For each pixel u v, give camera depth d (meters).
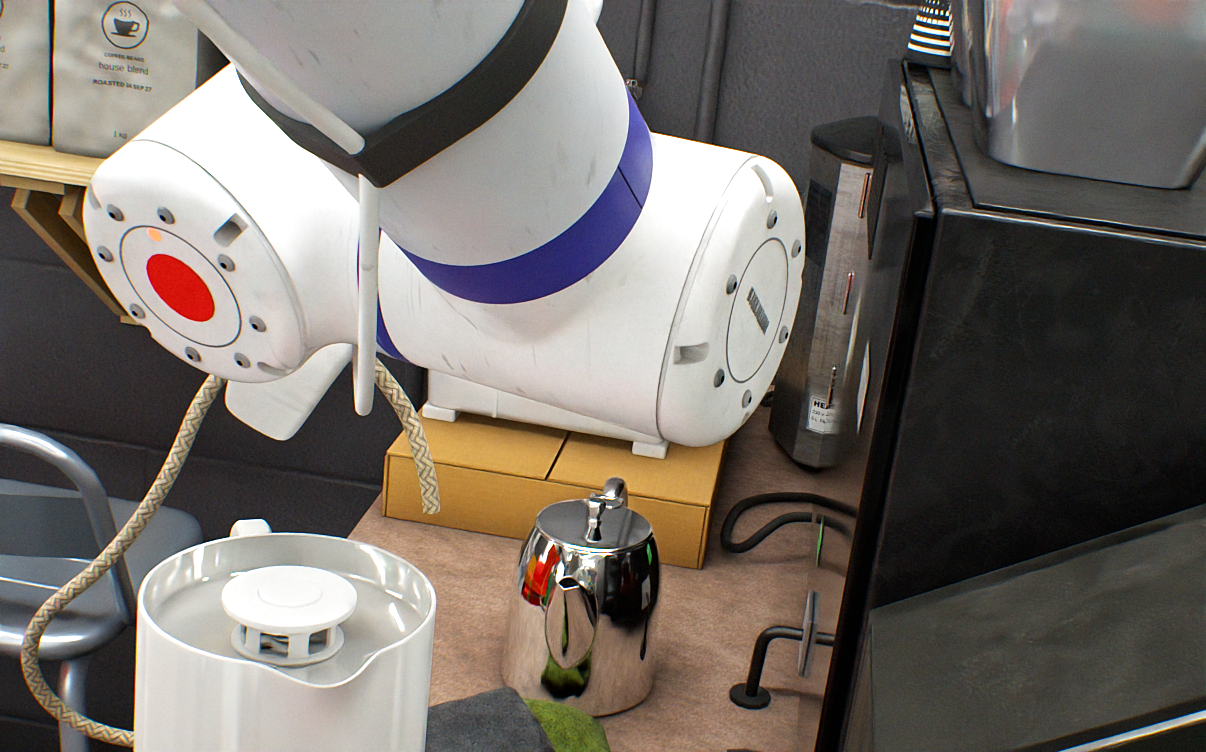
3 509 1.304
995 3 0.809
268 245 0.509
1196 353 0.728
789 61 1.671
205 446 1.934
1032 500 0.764
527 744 0.934
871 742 0.638
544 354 0.486
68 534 1.326
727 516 1.409
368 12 0.334
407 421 0.851
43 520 1.314
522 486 1.312
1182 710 0.560
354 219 0.505
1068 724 0.582
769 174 0.484
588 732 0.999
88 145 1.533
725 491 1.482
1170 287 0.719
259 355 0.541
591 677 1.063
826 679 0.826
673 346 0.461
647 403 0.477
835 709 0.824
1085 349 0.735
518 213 0.415
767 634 1.102
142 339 1.897
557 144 0.404
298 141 0.388
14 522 1.313
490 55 0.364
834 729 0.828
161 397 1.920
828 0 1.644
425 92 0.362
